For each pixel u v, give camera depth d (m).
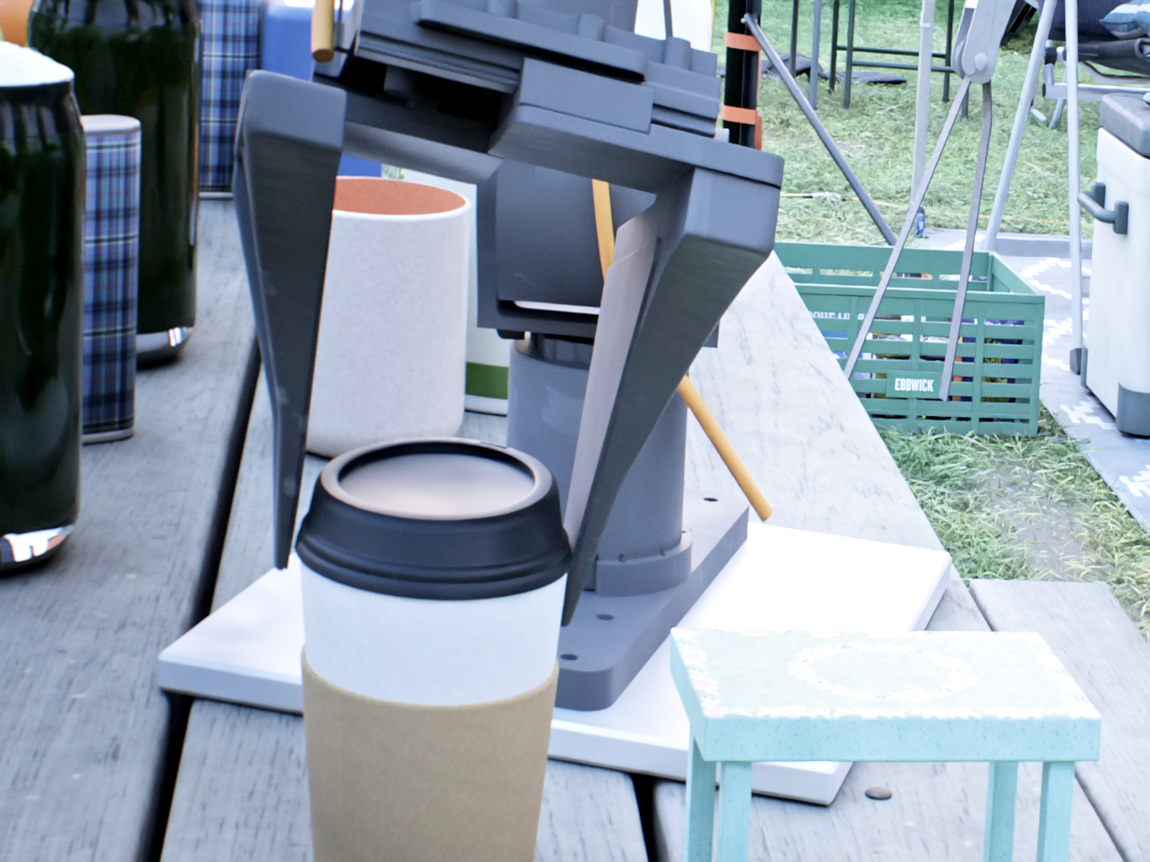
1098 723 0.710
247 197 0.661
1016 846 0.819
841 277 5.040
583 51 0.591
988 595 2.234
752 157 0.601
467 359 1.201
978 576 4.067
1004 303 4.777
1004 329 4.785
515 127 0.593
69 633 0.897
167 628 0.912
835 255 5.030
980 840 0.820
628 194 0.882
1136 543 4.308
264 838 0.765
